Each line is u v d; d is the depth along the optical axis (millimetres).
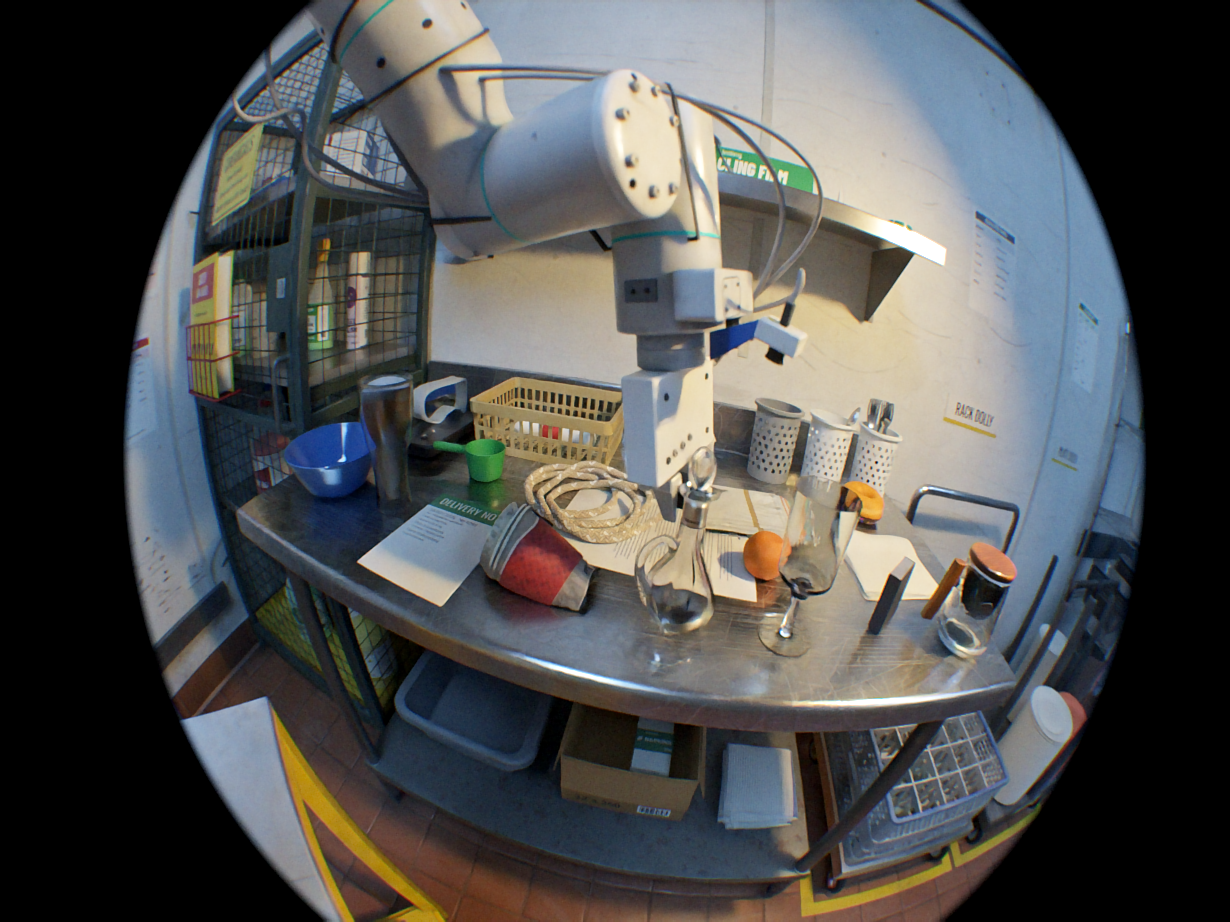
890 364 881
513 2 696
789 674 375
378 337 1060
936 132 652
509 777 801
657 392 322
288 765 206
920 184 720
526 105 813
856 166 749
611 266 923
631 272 310
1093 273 577
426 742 819
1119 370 624
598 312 960
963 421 876
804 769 1076
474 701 984
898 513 768
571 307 965
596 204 228
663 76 754
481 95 211
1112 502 772
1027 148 546
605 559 531
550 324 984
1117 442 703
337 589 390
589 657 378
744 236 857
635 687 354
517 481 695
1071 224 564
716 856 660
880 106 673
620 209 229
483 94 212
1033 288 702
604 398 951
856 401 925
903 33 555
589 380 978
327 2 90
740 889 701
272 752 188
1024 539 929
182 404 631
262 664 939
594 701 362
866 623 448
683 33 702
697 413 392
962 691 318
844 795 787
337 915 96
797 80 701
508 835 655
